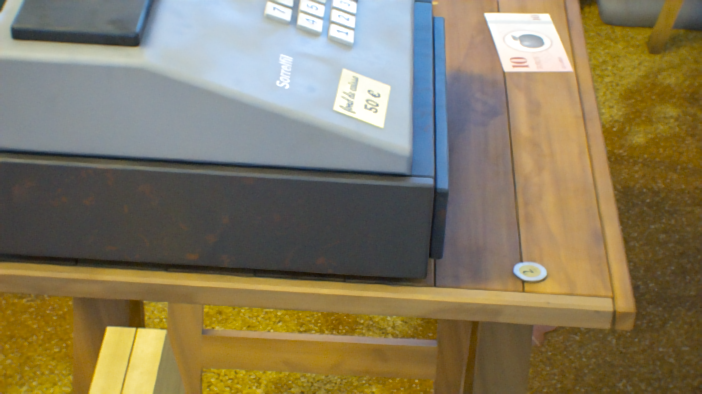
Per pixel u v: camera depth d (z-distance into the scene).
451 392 2.163
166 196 1.246
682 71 3.269
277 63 1.266
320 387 2.380
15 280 1.282
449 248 1.332
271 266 1.277
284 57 1.278
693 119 3.105
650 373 2.442
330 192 1.238
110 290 1.283
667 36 3.304
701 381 2.431
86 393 1.450
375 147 1.225
